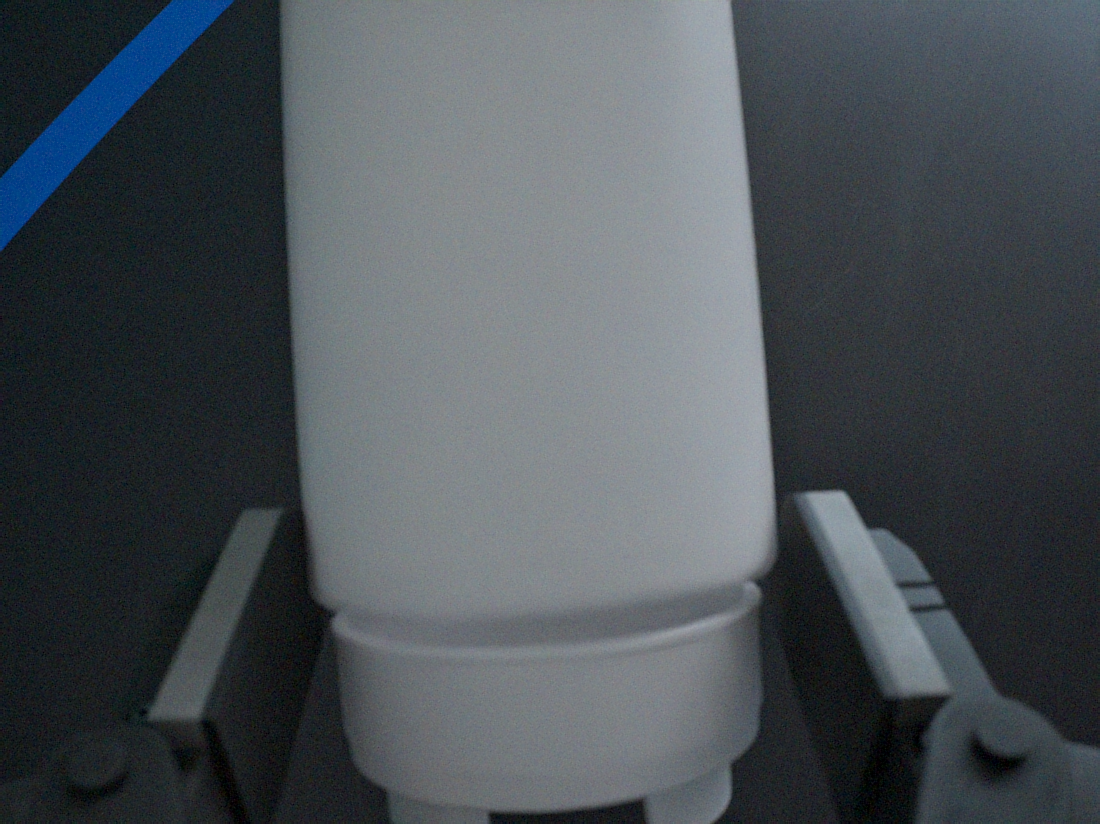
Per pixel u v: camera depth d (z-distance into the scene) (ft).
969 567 0.814
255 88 1.026
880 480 0.847
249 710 0.285
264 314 0.905
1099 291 0.939
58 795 0.223
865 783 0.276
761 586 0.804
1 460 0.836
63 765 0.232
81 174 0.974
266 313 0.905
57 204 0.957
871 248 0.952
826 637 0.313
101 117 1.007
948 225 0.967
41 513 0.816
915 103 1.038
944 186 0.989
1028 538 0.826
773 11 1.093
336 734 0.746
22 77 1.034
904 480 0.847
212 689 0.264
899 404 0.879
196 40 1.057
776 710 0.761
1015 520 0.833
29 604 0.781
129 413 0.859
